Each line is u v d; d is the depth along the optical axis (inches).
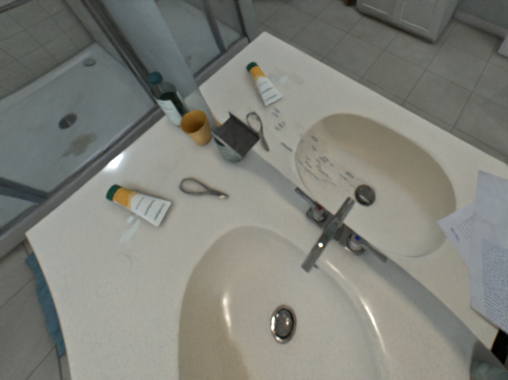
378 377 24.63
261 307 30.50
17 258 61.28
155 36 43.67
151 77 32.43
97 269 29.00
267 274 32.16
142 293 27.54
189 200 32.50
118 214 31.91
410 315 25.48
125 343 25.98
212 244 29.81
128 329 26.37
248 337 29.25
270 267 32.49
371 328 25.13
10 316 56.82
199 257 29.03
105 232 30.87
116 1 45.76
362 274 27.34
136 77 67.41
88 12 53.55
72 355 26.28
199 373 26.67
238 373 28.03
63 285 28.71
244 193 32.67
